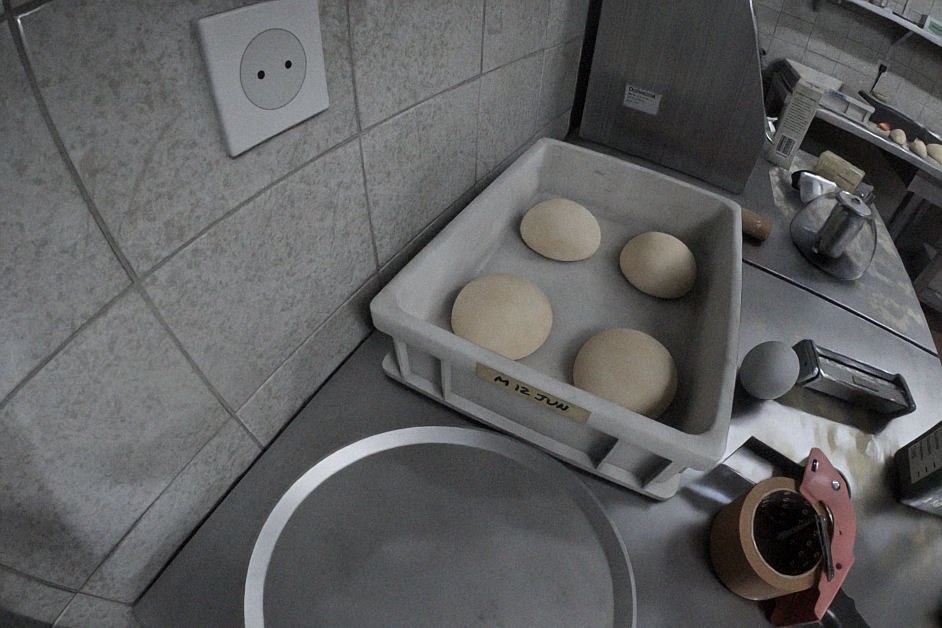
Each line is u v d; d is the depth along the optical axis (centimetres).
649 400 34.8
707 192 50.5
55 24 9.8
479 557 27.8
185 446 26.0
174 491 25.9
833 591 20.5
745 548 24.5
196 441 27.0
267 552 26.3
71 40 10.8
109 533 20.4
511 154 62.3
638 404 34.8
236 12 16.6
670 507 32.2
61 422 16.2
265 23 18.4
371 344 43.4
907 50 132.4
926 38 111.3
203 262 23.0
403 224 43.2
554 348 42.9
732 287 37.6
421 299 39.9
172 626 22.1
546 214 51.5
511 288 41.1
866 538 27.9
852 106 131.9
